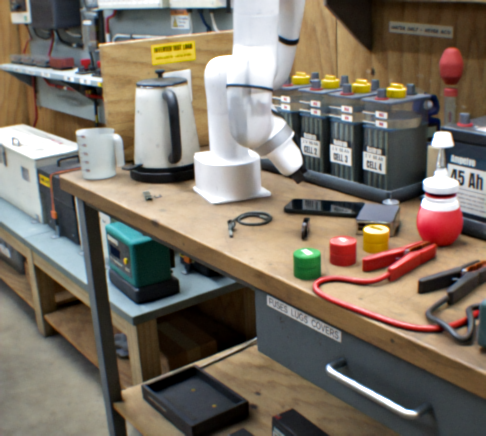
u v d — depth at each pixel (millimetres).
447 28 1540
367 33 1717
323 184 1503
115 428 1918
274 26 1208
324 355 1055
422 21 1592
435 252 1116
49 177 2625
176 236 1296
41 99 3375
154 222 1354
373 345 961
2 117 3748
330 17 1826
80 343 2521
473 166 1180
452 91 1306
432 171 1364
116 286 2205
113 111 1740
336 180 1467
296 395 1892
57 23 2755
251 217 1342
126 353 2400
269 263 1124
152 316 2042
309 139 1542
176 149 1524
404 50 1656
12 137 2969
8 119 3771
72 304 3079
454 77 1290
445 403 874
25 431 2183
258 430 1749
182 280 2229
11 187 3052
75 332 2604
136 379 2112
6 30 3643
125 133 1775
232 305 2555
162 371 2231
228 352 2132
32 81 3388
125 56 1723
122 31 2561
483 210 1184
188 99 1599
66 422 2229
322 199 1429
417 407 917
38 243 2606
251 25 1193
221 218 1344
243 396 1899
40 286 2723
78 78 2580
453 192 1123
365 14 1698
